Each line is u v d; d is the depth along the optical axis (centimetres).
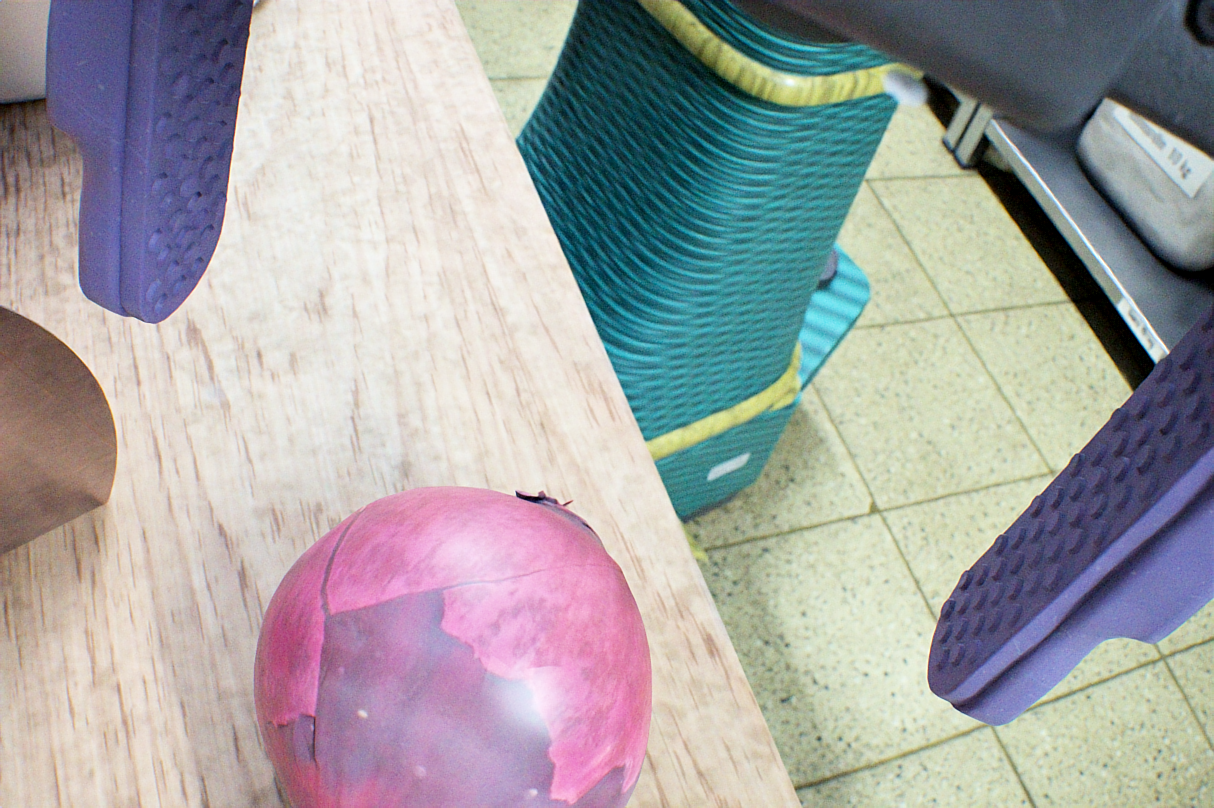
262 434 26.5
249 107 33.6
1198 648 140.7
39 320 27.1
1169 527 10.9
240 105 33.6
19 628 22.2
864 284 131.8
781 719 122.6
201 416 26.5
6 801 20.0
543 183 103.1
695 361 102.7
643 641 18.6
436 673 16.3
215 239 14.7
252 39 35.7
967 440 154.6
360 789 16.6
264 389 27.4
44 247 28.6
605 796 17.5
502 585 17.1
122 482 24.9
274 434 26.6
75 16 10.6
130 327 27.6
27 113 31.5
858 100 86.8
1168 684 136.1
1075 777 125.1
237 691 22.6
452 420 28.0
